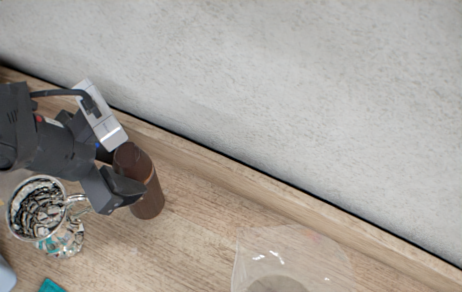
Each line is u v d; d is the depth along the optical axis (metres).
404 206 0.578
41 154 0.446
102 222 0.712
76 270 0.688
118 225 0.711
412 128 0.438
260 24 0.409
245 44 0.447
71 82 0.704
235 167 0.664
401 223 0.620
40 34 0.596
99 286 0.681
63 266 0.690
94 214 0.716
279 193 0.653
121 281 0.684
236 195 0.727
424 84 0.375
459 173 0.458
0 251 0.696
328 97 0.463
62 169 0.484
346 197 0.634
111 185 0.511
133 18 0.482
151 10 0.456
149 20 0.474
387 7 0.318
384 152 0.499
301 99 0.488
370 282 0.687
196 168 0.708
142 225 0.711
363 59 0.388
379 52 0.369
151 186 0.622
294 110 0.513
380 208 0.614
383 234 0.636
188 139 0.705
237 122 0.594
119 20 0.496
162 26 0.476
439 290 0.674
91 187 0.510
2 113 0.392
